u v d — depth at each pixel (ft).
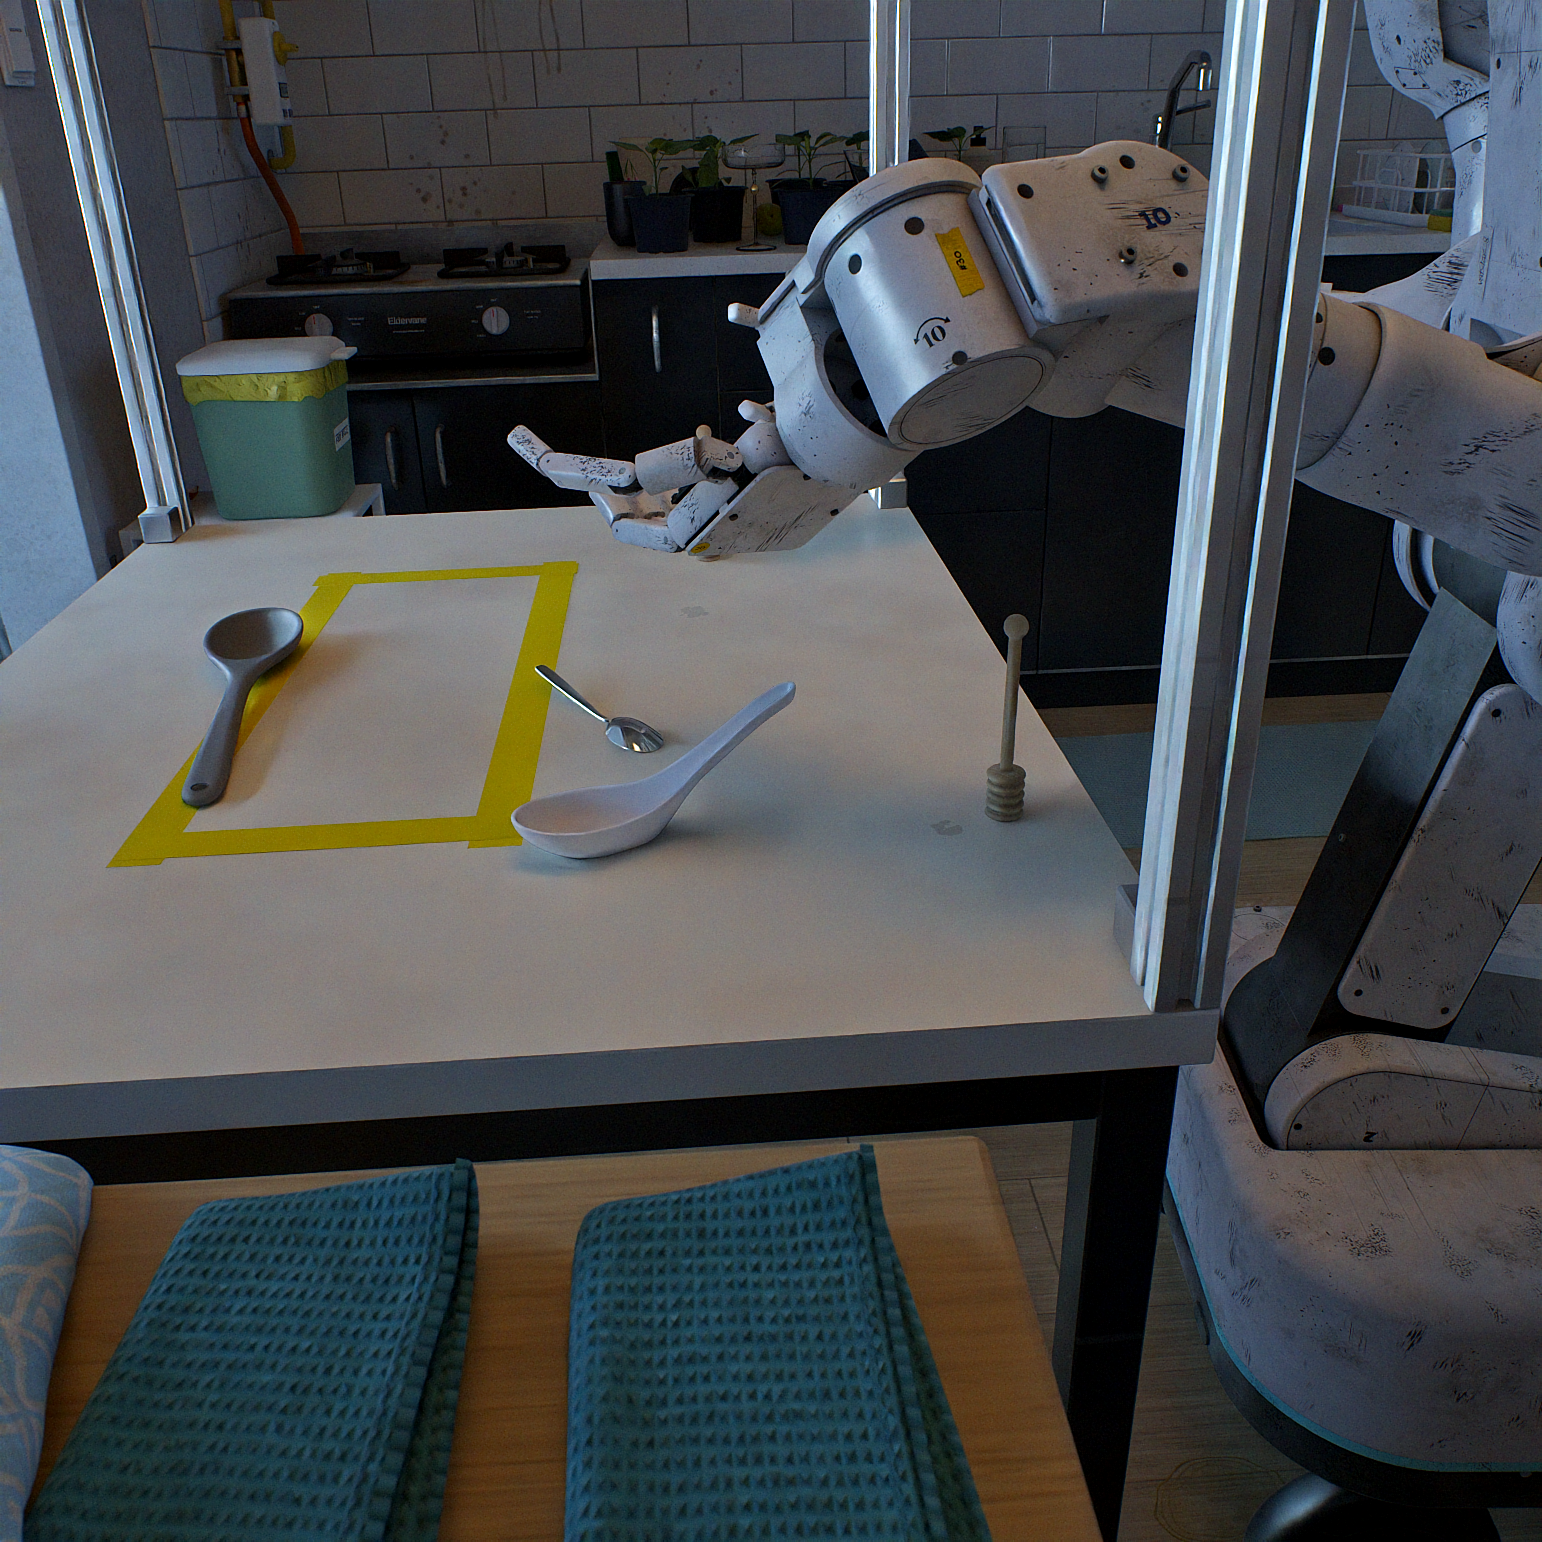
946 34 8.653
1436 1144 3.329
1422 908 3.196
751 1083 1.847
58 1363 0.905
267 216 8.465
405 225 8.961
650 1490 0.760
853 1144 1.081
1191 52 8.108
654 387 7.673
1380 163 9.122
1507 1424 2.991
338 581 3.675
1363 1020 3.369
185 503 4.180
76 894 2.212
